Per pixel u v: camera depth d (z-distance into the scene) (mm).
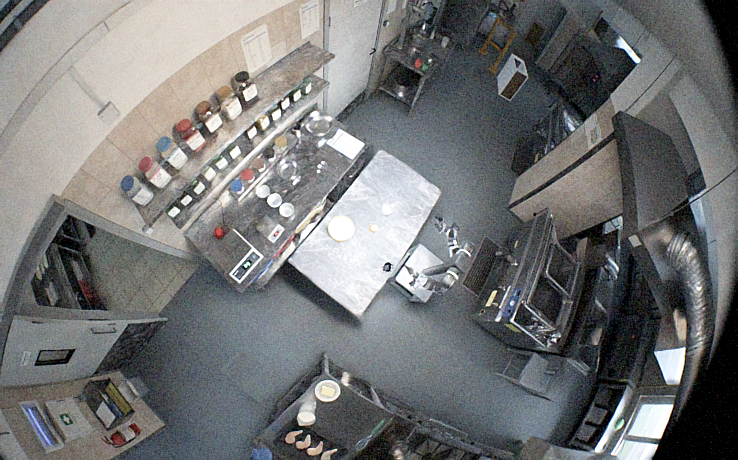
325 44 1911
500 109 3762
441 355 2229
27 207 572
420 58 2925
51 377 750
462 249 1589
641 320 1177
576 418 1250
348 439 1236
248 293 2554
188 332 2318
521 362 2044
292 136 2285
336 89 2677
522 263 2014
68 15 396
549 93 4076
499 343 2212
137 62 813
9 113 353
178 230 1822
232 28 1132
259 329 2390
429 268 2038
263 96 1497
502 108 3778
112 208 1116
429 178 3148
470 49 4543
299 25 1526
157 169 1170
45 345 721
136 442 1088
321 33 1781
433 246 2777
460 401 1936
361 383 1960
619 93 1073
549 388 1426
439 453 1072
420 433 1212
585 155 1531
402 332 2375
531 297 1594
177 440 1622
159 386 1961
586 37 2852
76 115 675
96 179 932
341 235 2054
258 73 1552
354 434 1257
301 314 2473
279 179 2165
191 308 2443
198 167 1287
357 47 2408
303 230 2661
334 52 2134
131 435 1072
